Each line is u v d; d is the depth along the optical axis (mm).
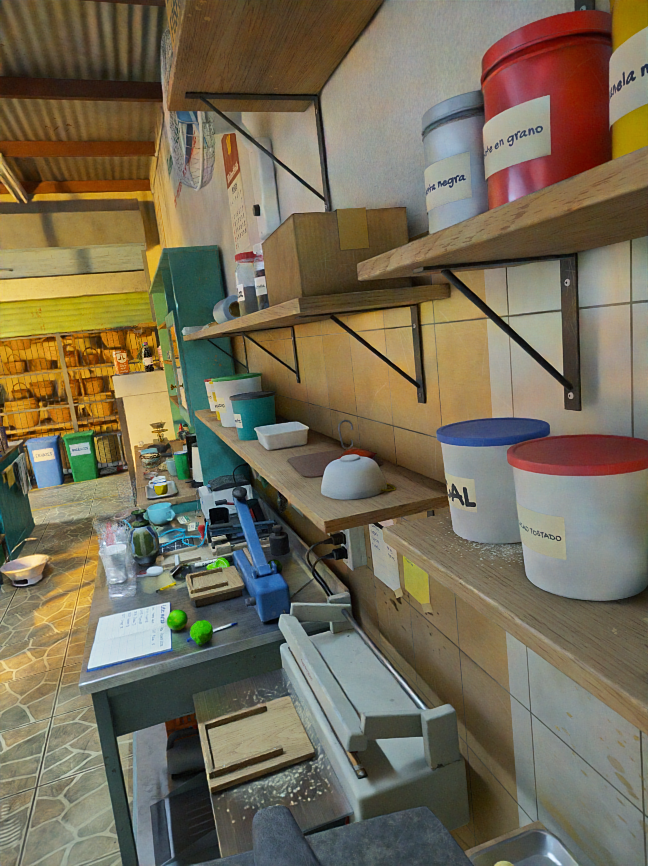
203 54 1052
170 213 4538
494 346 821
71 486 7512
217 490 2533
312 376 1672
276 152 1654
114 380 4548
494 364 828
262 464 1340
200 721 1288
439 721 1006
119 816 1468
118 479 7609
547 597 498
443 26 820
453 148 564
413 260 534
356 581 1591
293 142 1501
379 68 1011
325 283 902
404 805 1002
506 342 794
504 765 989
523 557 583
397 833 736
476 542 635
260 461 1376
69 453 7639
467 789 1142
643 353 589
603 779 756
